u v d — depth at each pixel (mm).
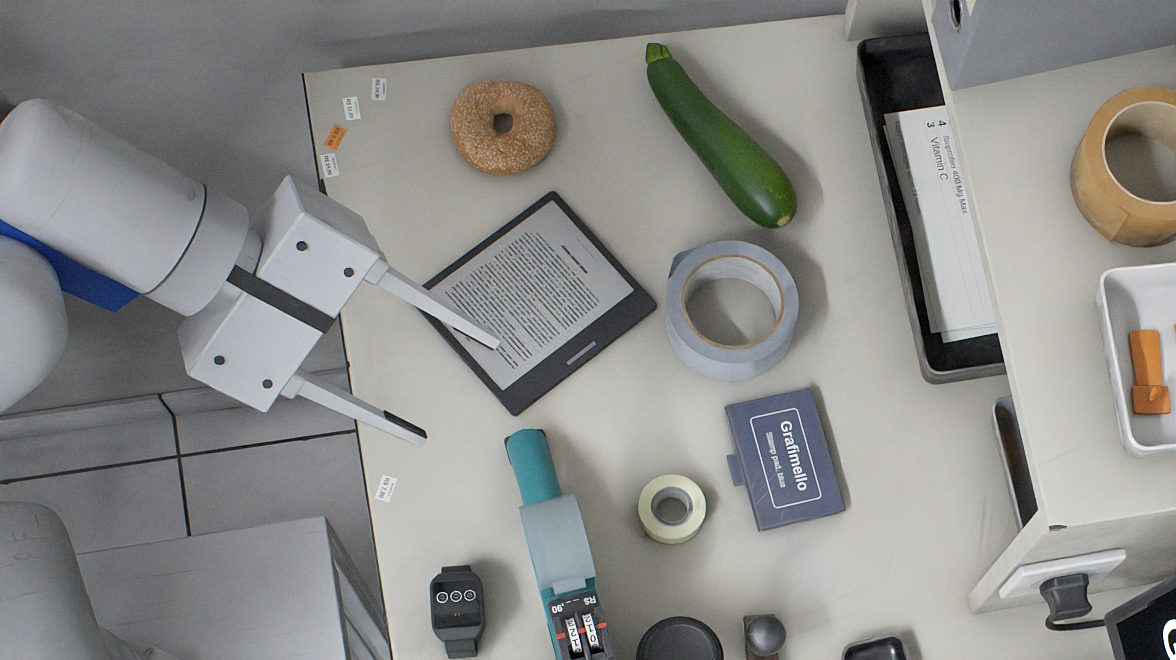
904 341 1601
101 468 2359
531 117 1568
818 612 1533
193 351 1119
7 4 1464
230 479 2380
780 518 1534
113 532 2342
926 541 1562
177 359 2230
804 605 1533
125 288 1084
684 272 1537
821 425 1559
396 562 1490
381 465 1507
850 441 1573
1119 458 1251
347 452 2412
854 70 1655
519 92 1577
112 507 2349
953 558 1562
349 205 1554
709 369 1547
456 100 1570
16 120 1017
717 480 1547
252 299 1103
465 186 1574
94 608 1639
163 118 1681
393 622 1478
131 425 2377
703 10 1692
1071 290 1275
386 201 1560
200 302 1086
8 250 1021
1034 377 1256
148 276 1066
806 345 1587
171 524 2356
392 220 1557
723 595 1524
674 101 1584
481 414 1529
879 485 1567
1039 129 1301
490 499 1514
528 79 1606
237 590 1661
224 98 1669
